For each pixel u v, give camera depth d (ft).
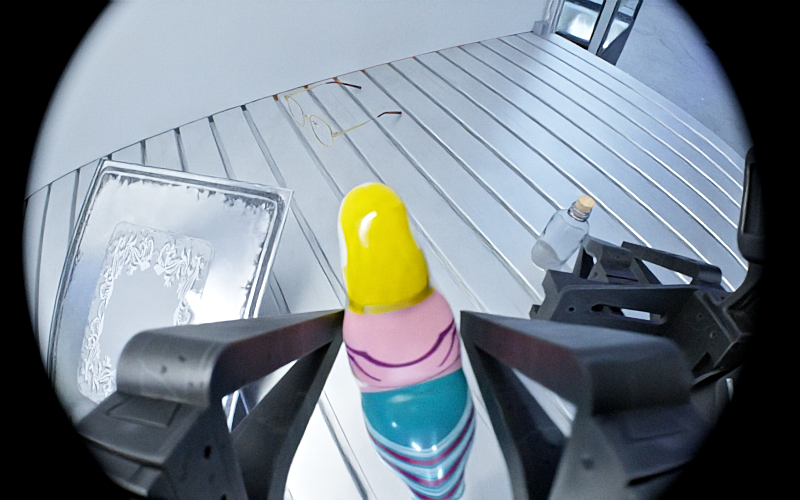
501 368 0.314
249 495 0.216
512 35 2.421
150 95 1.491
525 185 1.433
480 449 0.844
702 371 0.393
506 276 1.162
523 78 2.004
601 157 1.563
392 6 1.812
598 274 0.565
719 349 0.357
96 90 1.319
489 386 0.295
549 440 0.240
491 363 0.320
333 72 1.947
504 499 0.770
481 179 1.457
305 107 1.775
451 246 1.237
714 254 1.223
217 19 1.414
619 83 2.039
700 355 0.391
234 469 0.176
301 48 1.738
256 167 1.487
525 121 1.721
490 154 1.553
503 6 2.183
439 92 1.875
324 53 1.828
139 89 1.441
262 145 1.642
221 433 0.167
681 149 1.638
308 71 1.861
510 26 2.354
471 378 0.957
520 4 2.237
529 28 2.461
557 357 0.180
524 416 0.262
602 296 0.462
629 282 0.527
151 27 1.278
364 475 0.809
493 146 1.589
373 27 1.856
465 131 1.657
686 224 1.317
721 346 0.355
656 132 1.719
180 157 1.560
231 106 1.771
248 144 1.586
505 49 2.256
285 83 1.842
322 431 0.869
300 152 1.549
